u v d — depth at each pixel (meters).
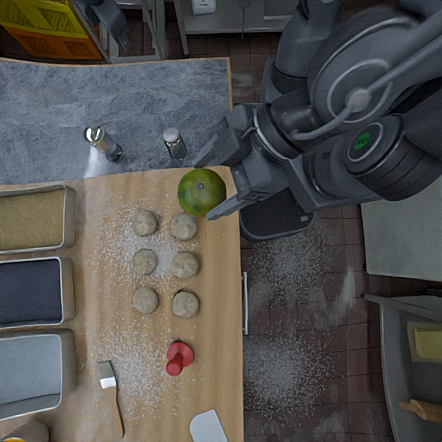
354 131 0.347
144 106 0.575
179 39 1.630
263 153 0.211
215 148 0.230
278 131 0.191
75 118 0.575
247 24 1.390
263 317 1.382
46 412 0.489
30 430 0.450
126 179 0.552
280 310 1.386
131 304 0.518
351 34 0.124
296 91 0.187
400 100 0.398
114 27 0.394
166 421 0.484
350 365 1.335
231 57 1.604
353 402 1.309
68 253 0.532
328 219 1.447
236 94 1.559
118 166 0.555
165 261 0.528
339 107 0.144
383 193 0.299
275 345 1.361
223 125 0.246
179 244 0.533
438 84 0.346
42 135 0.570
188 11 1.405
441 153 0.233
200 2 1.336
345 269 1.409
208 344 0.507
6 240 0.508
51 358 0.493
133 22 1.651
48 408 0.444
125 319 0.514
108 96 0.582
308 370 1.337
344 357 1.343
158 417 0.485
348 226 1.441
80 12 1.163
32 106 0.581
